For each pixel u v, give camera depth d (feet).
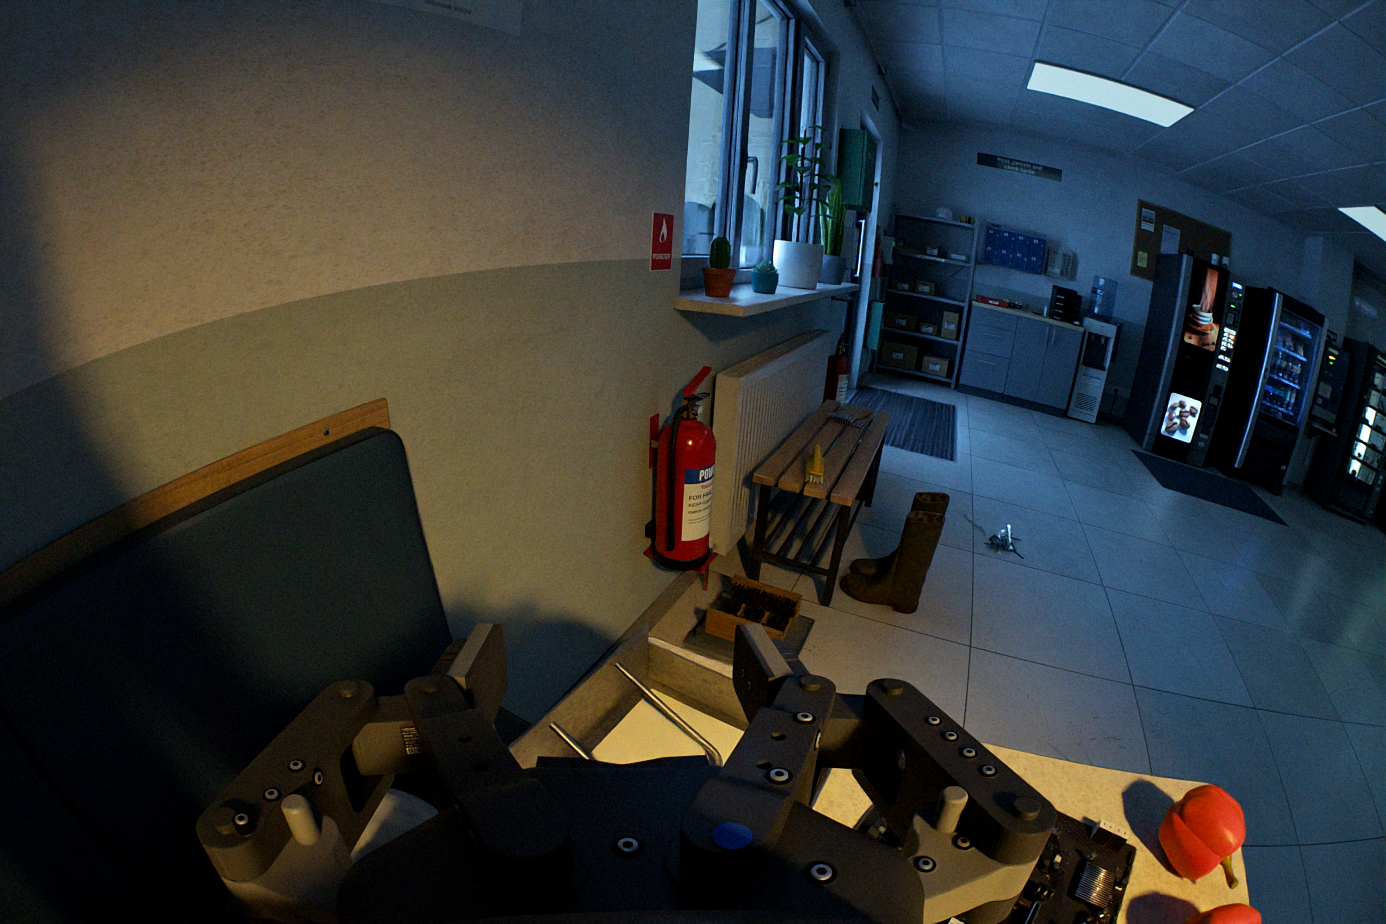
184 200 1.015
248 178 1.209
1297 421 9.055
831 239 7.376
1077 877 0.868
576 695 1.253
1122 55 5.503
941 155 14.303
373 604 2.011
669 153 3.592
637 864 0.199
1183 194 10.716
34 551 0.705
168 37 0.653
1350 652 3.736
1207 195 10.223
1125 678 4.486
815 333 7.968
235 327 1.363
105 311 0.868
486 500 2.864
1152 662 4.648
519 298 2.711
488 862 0.173
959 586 6.224
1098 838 0.947
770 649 0.446
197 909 1.035
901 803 0.296
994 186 13.921
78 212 0.655
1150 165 10.656
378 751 0.299
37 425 0.695
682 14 3.120
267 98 1.131
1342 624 4.392
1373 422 7.020
